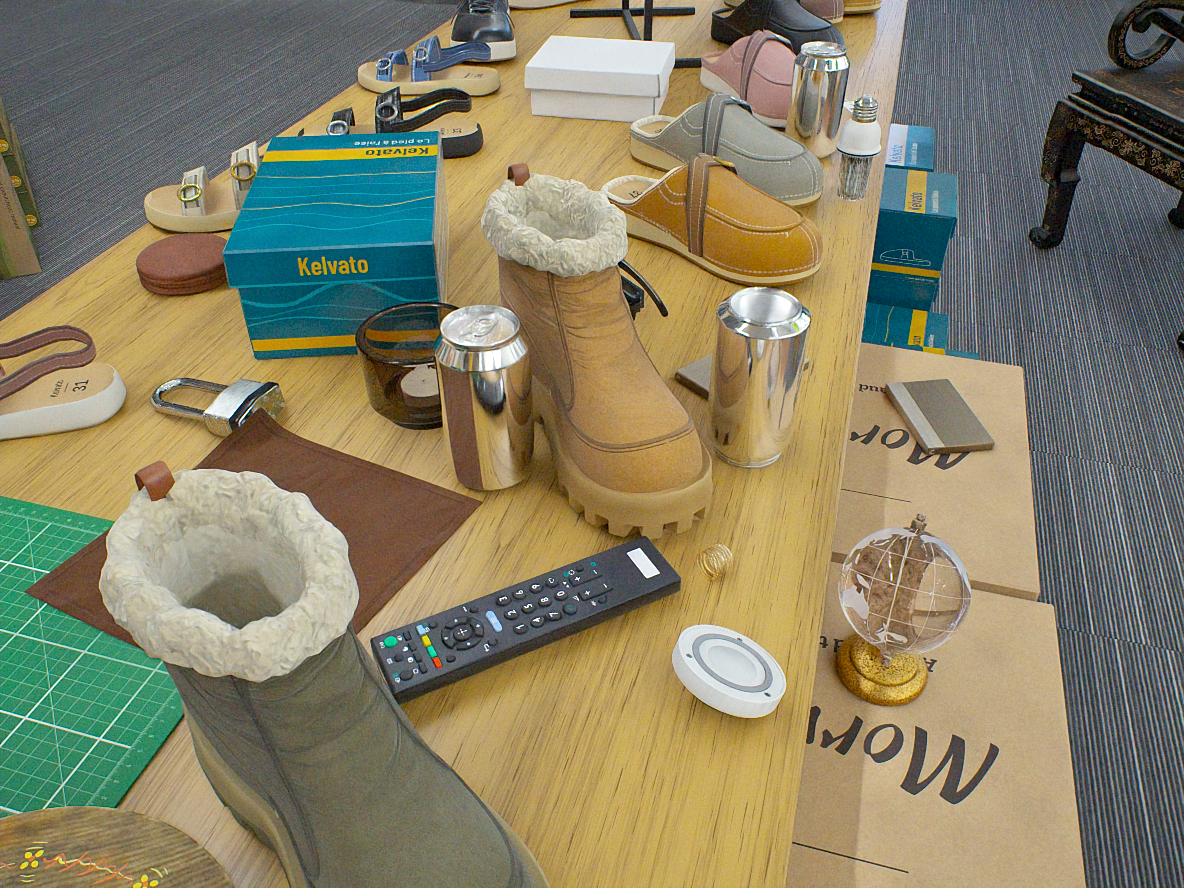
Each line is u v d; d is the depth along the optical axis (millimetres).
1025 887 548
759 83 1291
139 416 786
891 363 970
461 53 1359
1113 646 1621
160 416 786
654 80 1263
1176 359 2308
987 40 4366
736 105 1122
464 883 398
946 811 585
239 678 407
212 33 4461
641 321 903
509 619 589
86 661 586
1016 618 705
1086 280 2613
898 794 594
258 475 468
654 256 1005
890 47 1580
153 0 4926
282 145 961
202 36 4423
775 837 499
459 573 647
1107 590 1721
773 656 592
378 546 666
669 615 618
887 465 844
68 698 565
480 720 556
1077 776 1428
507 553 662
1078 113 2488
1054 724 634
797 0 1531
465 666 564
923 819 581
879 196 1122
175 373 835
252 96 3781
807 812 585
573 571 621
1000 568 745
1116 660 1598
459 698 568
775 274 931
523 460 701
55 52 4233
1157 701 1533
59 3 4881
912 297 1647
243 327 894
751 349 662
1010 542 768
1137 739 1478
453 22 1697
